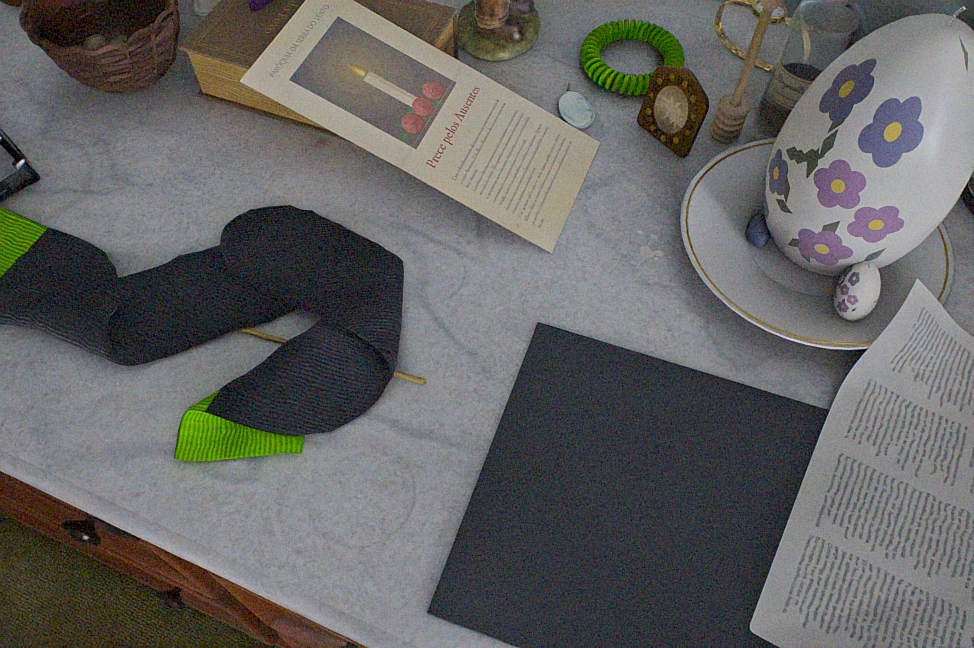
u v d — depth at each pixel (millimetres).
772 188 432
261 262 467
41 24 526
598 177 514
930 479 401
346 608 369
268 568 379
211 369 436
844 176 384
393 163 468
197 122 538
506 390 430
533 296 463
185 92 554
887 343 426
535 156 506
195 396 427
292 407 413
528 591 371
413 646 360
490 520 389
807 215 412
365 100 480
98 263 466
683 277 471
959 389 432
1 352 441
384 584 375
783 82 499
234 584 619
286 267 465
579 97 551
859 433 414
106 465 406
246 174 513
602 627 362
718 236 473
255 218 487
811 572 376
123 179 510
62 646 1116
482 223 493
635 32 576
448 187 474
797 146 403
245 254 470
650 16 601
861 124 369
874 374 428
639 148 528
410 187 508
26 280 460
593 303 461
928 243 468
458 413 423
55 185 507
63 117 540
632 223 493
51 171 514
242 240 475
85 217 493
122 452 410
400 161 470
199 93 550
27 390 429
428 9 538
